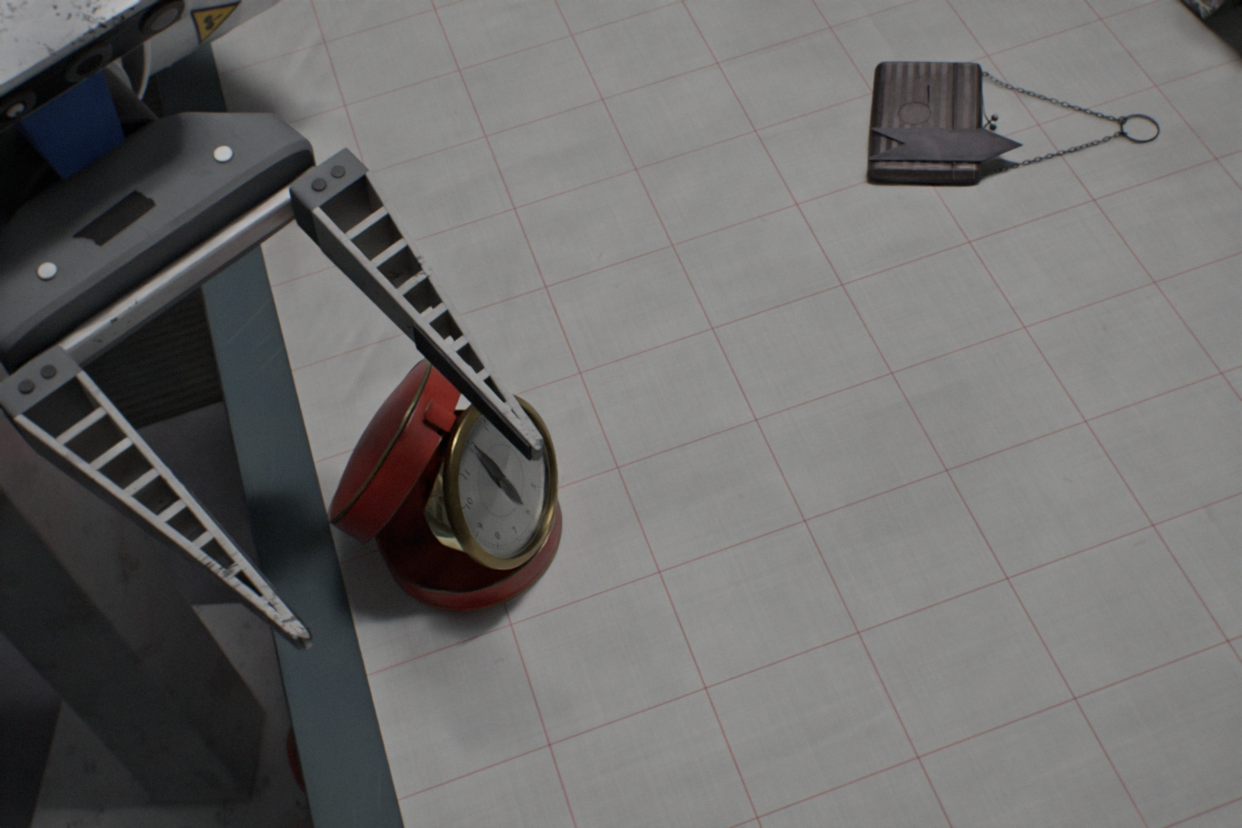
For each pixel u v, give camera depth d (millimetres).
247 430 645
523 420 458
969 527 578
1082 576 561
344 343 666
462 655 569
